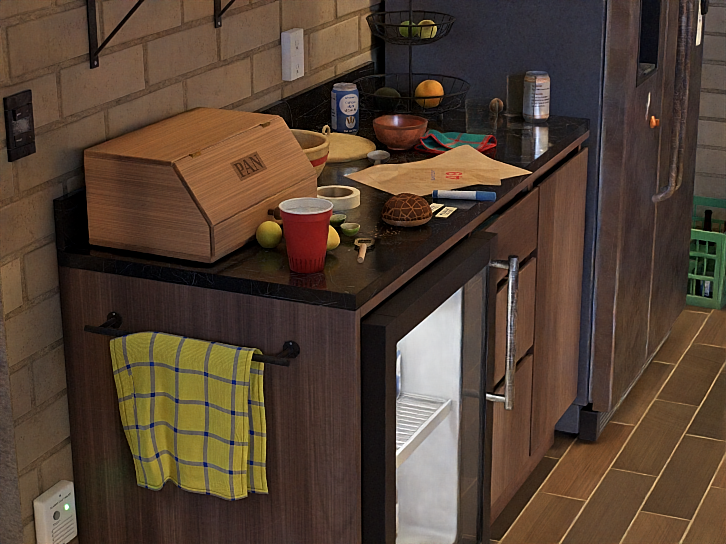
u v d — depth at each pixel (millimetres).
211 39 3295
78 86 2857
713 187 5643
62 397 2948
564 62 3869
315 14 3749
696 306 5210
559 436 4229
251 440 2752
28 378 2833
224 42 3346
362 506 2794
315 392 2712
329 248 2823
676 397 4480
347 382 2678
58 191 2844
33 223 2783
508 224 3355
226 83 3380
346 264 2774
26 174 2743
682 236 4692
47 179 2806
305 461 2766
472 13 3930
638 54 3863
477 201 3157
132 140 2877
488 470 3307
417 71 4043
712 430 4261
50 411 2915
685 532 3706
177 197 2749
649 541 3663
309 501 2790
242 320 2730
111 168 2796
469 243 3084
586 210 3965
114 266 2811
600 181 3938
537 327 3672
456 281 2953
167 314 2794
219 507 2881
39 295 2835
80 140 2888
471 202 3150
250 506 2849
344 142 3520
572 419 4165
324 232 2709
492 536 3692
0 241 2698
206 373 2703
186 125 2991
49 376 2894
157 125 2992
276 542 2850
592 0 3790
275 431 2773
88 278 2844
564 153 3690
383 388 2684
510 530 3720
